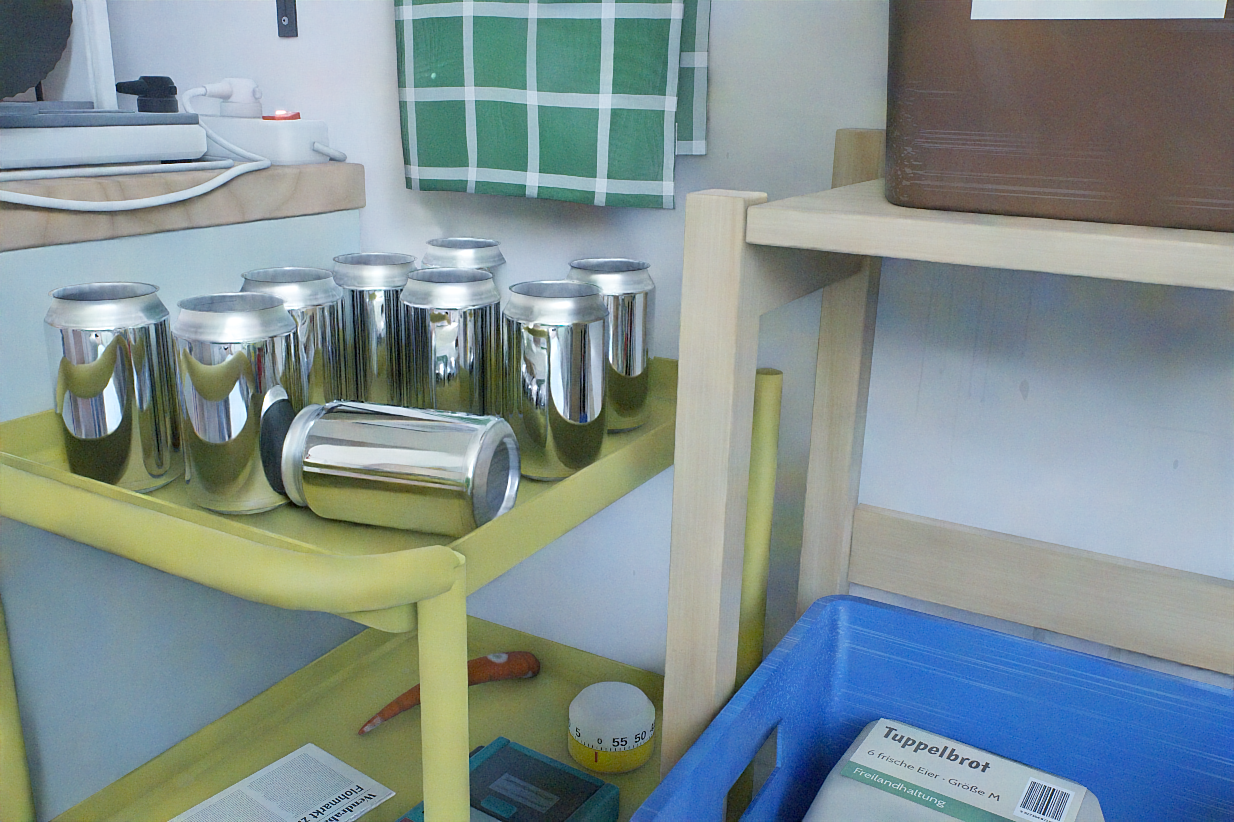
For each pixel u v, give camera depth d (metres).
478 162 0.820
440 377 0.667
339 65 0.957
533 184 0.798
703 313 0.536
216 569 0.409
